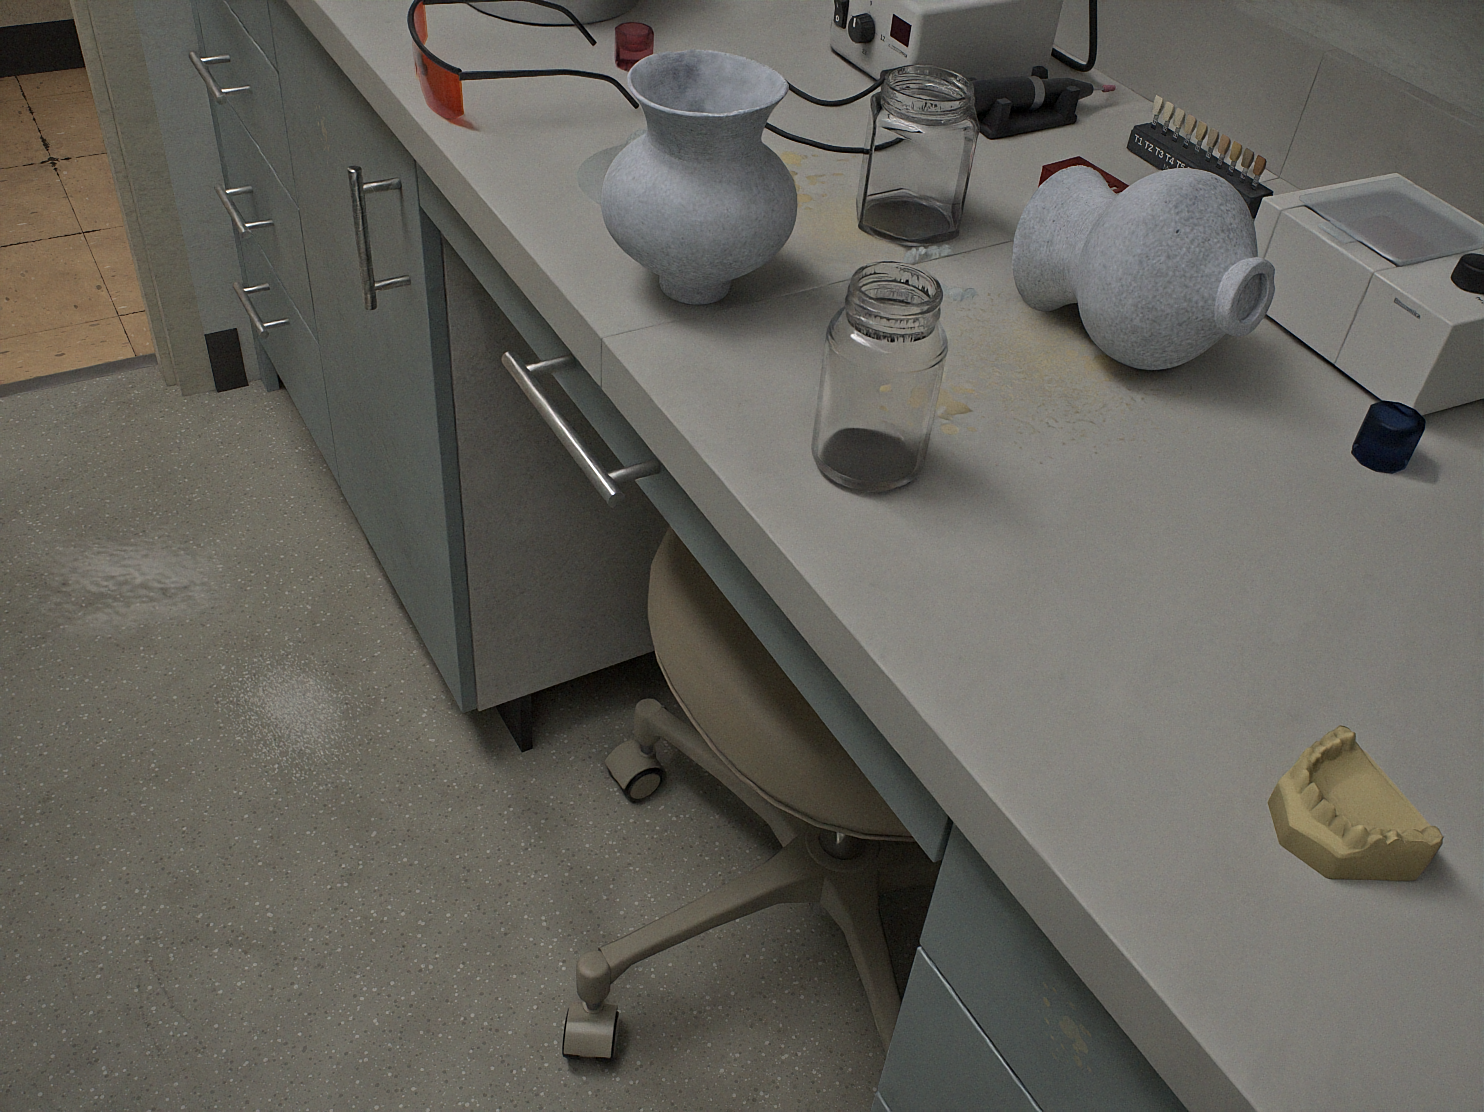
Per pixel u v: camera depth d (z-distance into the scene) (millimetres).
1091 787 600
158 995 1414
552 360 939
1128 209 786
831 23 1246
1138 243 777
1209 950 542
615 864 1578
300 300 1741
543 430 1388
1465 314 792
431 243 1196
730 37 1202
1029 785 598
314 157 1451
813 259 924
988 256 946
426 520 1473
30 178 2644
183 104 1899
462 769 1663
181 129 1918
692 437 766
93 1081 1342
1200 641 675
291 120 1497
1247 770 614
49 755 1630
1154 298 783
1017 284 863
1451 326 783
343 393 1669
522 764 1676
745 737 1088
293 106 1469
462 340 1272
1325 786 590
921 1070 781
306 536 1950
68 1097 1329
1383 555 736
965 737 616
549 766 1677
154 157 1922
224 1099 1339
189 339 2116
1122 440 796
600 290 874
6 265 2411
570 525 1490
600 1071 1391
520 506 1436
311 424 1926
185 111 1906
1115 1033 598
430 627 1612
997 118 1077
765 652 1120
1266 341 891
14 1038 1368
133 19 1801
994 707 631
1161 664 661
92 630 1784
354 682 1753
